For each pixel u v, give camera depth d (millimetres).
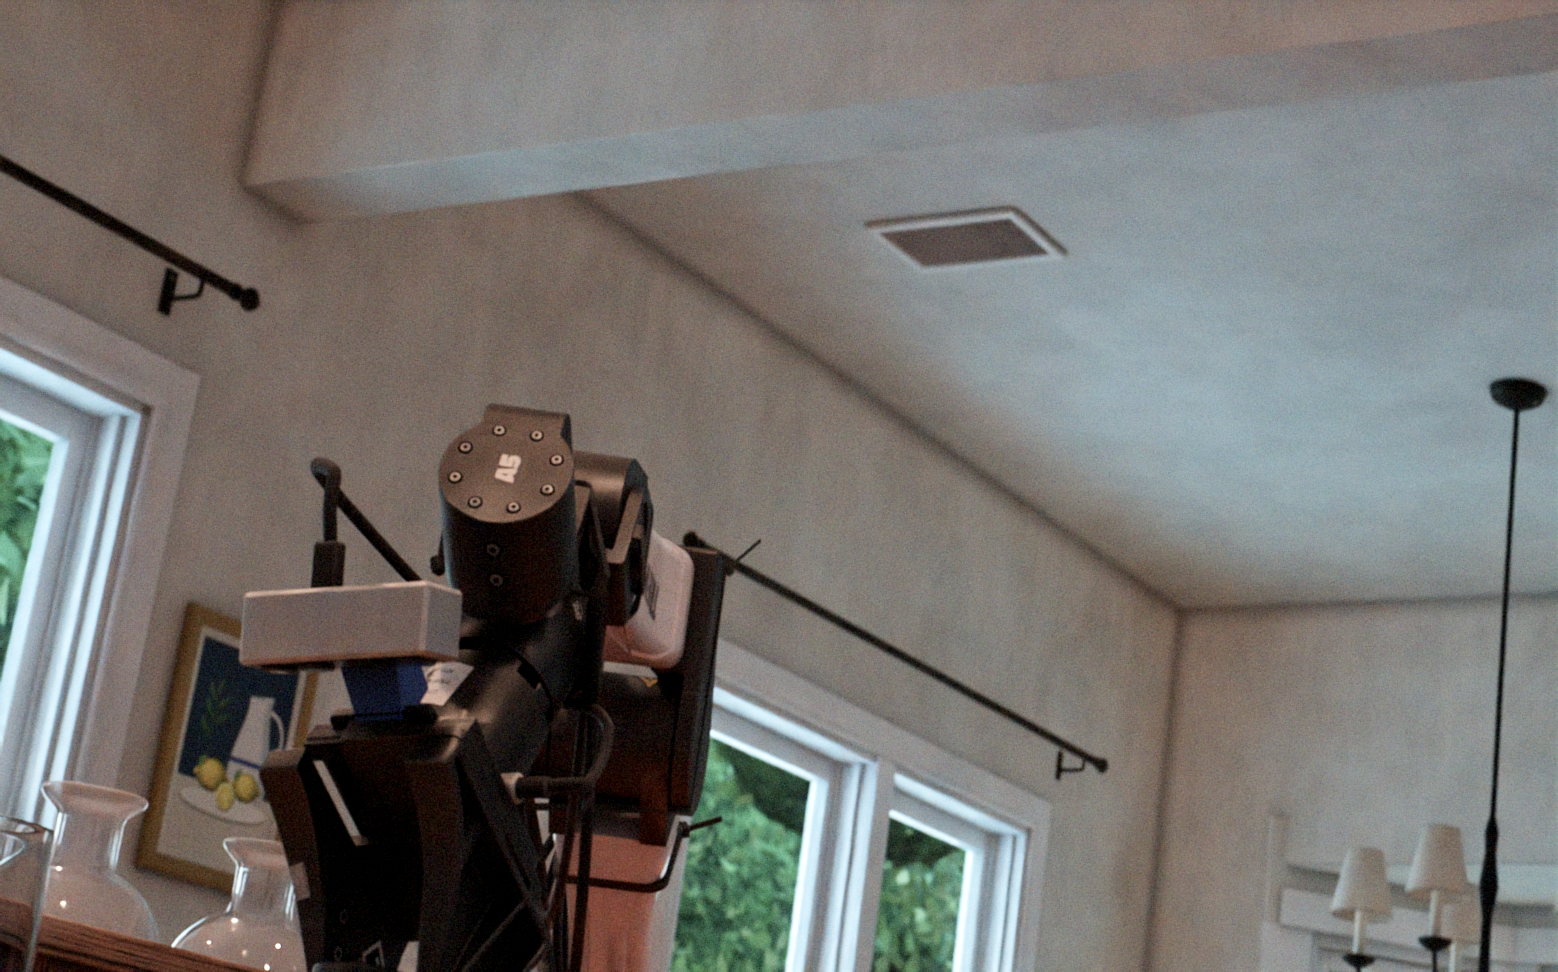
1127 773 6914
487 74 4124
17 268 3873
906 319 5464
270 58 4323
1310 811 6911
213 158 4218
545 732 1168
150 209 4099
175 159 4148
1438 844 4986
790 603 5586
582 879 1211
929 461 6108
